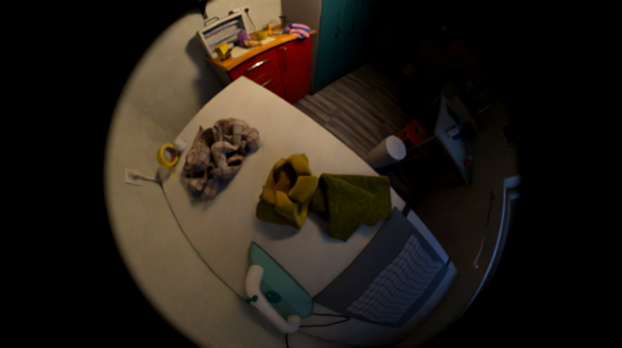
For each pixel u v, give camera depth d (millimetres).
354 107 1471
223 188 325
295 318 184
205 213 305
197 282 187
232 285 261
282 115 381
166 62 238
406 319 227
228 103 386
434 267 288
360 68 1698
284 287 230
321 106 1441
